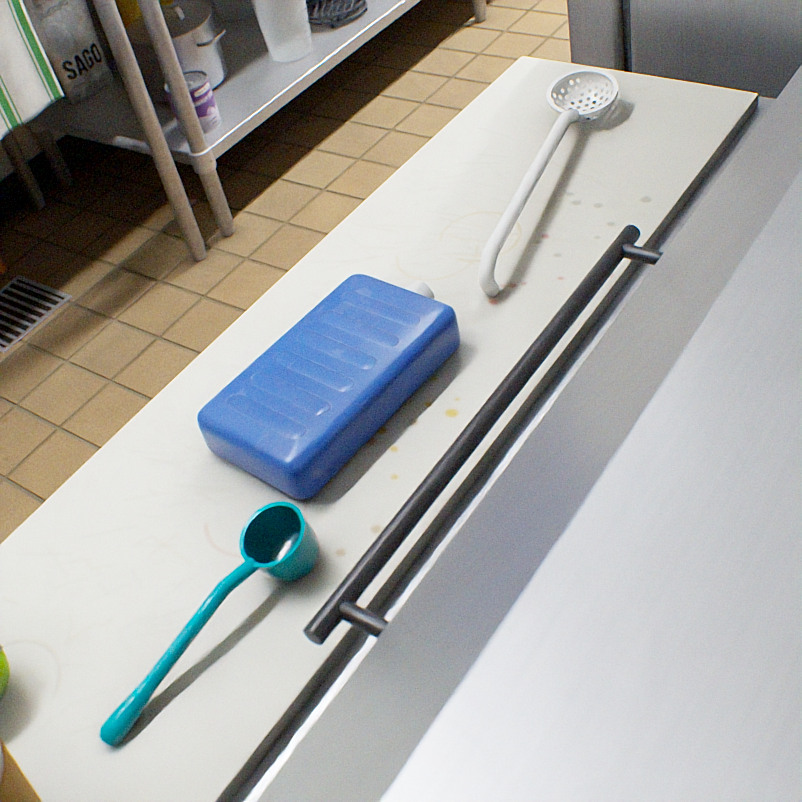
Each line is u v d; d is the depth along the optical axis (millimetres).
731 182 581
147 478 615
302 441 567
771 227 427
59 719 502
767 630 293
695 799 262
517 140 821
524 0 3134
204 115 2313
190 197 2615
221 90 2494
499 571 359
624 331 506
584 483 356
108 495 611
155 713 496
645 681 289
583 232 717
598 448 376
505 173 789
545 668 297
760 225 436
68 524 599
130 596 552
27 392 2149
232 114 2388
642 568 316
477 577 377
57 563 578
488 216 751
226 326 2191
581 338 651
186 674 509
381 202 789
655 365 401
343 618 467
